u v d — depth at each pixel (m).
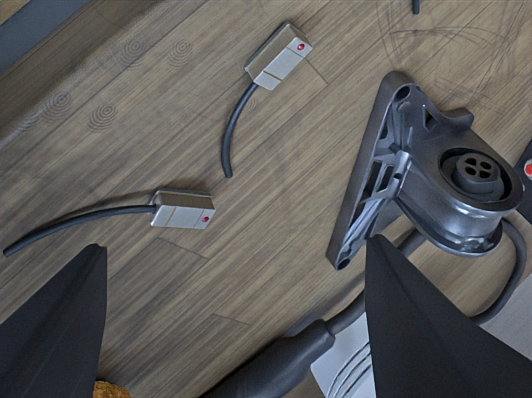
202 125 0.231
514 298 0.662
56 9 0.301
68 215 0.212
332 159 0.296
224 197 0.261
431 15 0.285
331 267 0.354
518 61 0.364
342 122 0.285
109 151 0.209
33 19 0.305
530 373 0.054
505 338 0.639
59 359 0.059
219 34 0.213
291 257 0.320
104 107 0.199
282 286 0.331
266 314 0.336
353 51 0.264
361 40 0.263
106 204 0.221
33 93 0.189
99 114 0.199
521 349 0.625
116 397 0.261
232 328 0.322
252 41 0.225
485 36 0.325
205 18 0.206
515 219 0.512
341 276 0.368
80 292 0.066
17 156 0.187
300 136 0.271
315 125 0.274
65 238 0.217
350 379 0.373
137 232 0.239
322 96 0.266
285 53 0.222
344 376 0.377
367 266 0.087
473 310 0.580
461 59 0.322
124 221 0.231
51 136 0.191
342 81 0.270
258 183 0.270
